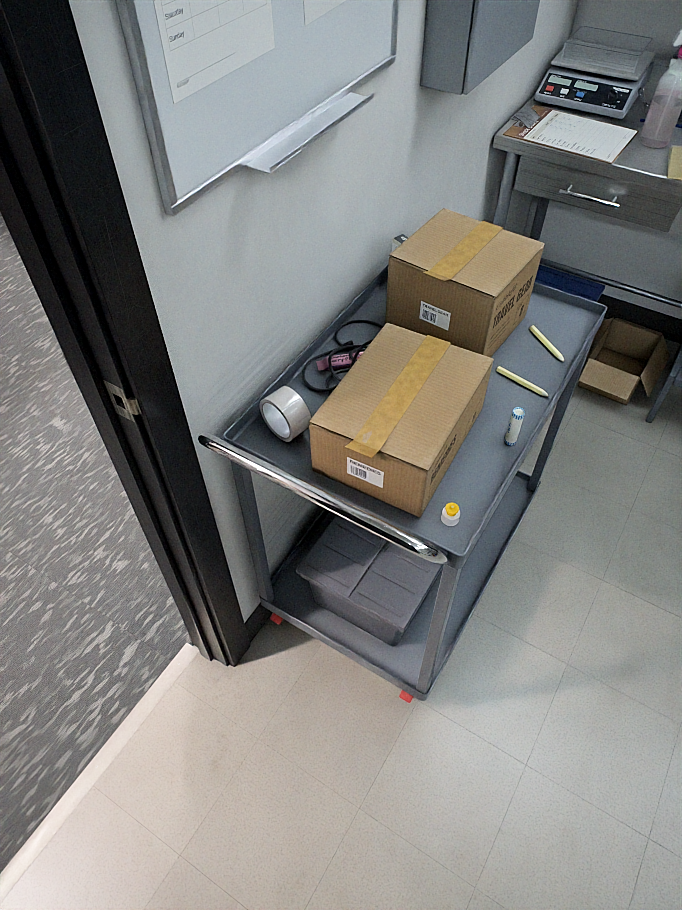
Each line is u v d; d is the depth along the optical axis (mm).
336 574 1576
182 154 861
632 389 2352
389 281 1359
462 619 1706
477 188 1955
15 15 601
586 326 1458
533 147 1824
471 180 1882
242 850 1522
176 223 919
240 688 1763
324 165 1184
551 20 1909
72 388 2500
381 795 1593
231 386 1221
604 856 1508
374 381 1161
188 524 1258
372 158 1327
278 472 1026
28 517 2123
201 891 1472
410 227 1640
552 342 1425
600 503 2137
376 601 1526
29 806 1585
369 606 1522
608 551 2022
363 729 1692
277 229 1139
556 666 1793
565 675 1777
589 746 1660
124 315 880
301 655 1820
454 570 1101
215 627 1618
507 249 1321
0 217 3281
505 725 1695
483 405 1306
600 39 2090
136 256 854
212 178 925
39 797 1598
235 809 1577
